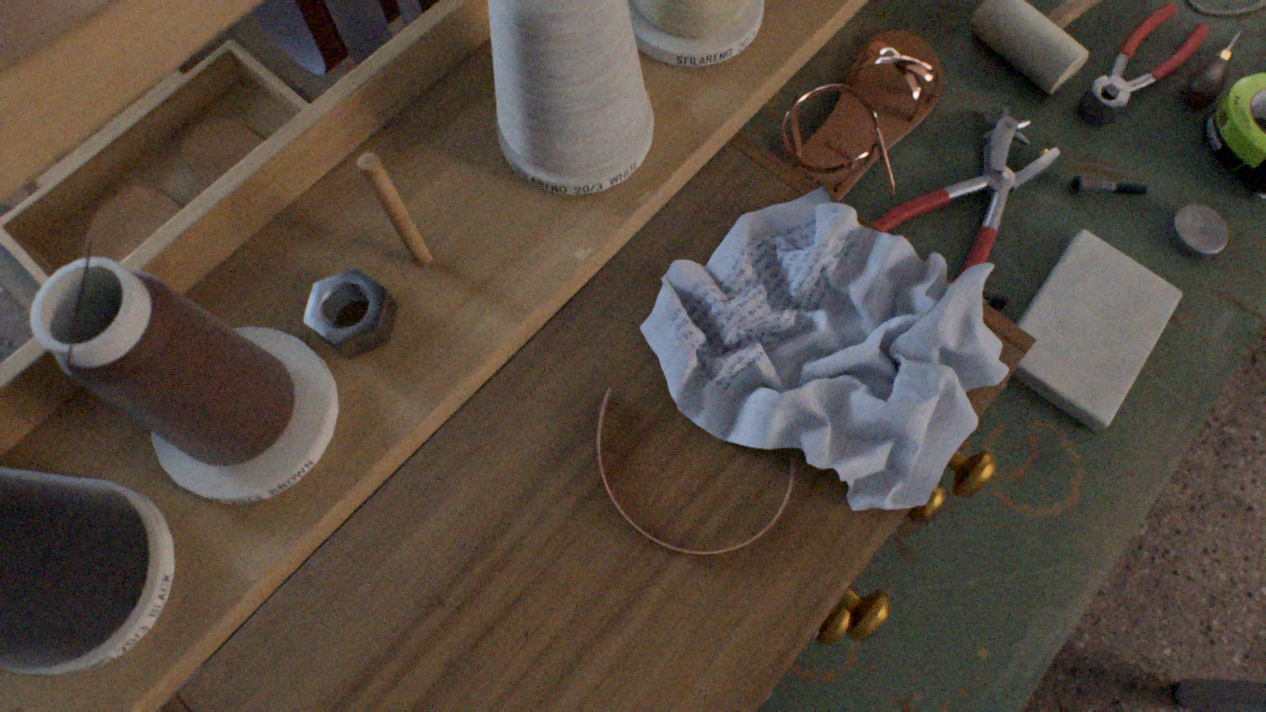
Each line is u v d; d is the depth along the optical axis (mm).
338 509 322
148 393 249
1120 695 1415
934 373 435
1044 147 762
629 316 480
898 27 813
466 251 360
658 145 381
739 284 477
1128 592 1480
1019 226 731
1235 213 738
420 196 370
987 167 750
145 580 294
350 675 408
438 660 411
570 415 458
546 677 408
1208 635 1451
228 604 305
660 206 385
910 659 599
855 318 477
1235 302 705
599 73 315
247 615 317
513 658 411
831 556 430
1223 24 820
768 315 455
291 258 359
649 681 408
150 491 321
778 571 427
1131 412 668
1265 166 712
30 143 133
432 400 335
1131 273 692
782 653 413
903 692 590
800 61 410
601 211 368
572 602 421
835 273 475
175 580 308
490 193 371
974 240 719
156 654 298
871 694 590
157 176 765
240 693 404
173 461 316
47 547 252
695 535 434
